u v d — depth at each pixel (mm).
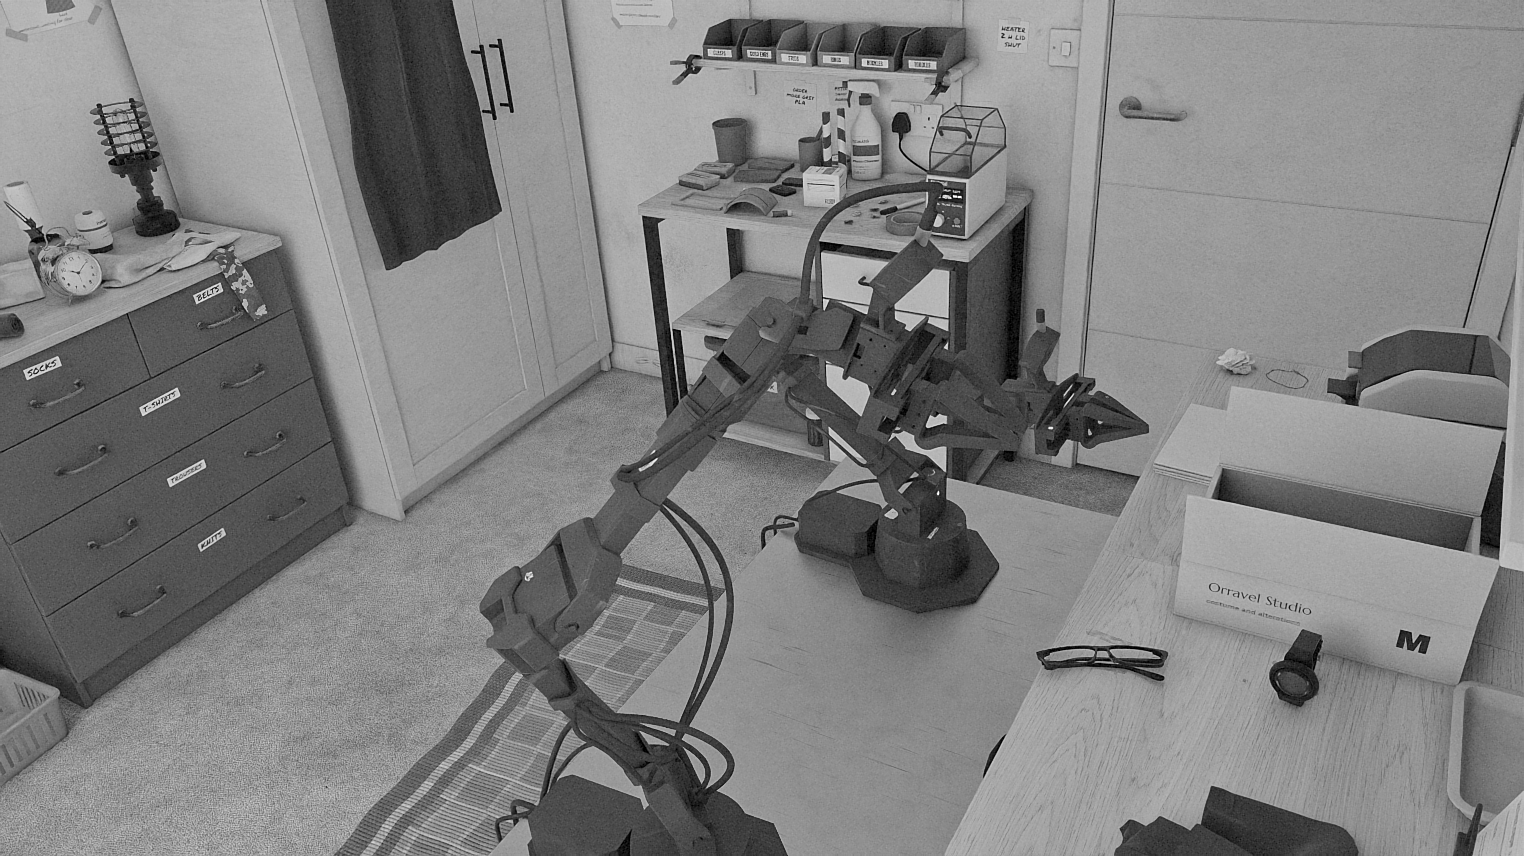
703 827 1123
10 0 2651
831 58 2869
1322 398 1806
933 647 1535
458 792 2385
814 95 3150
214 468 2827
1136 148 2787
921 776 1346
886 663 1515
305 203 2821
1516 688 1254
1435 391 1571
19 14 2674
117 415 2583
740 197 2938
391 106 2823
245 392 2860
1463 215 2504
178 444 2728
